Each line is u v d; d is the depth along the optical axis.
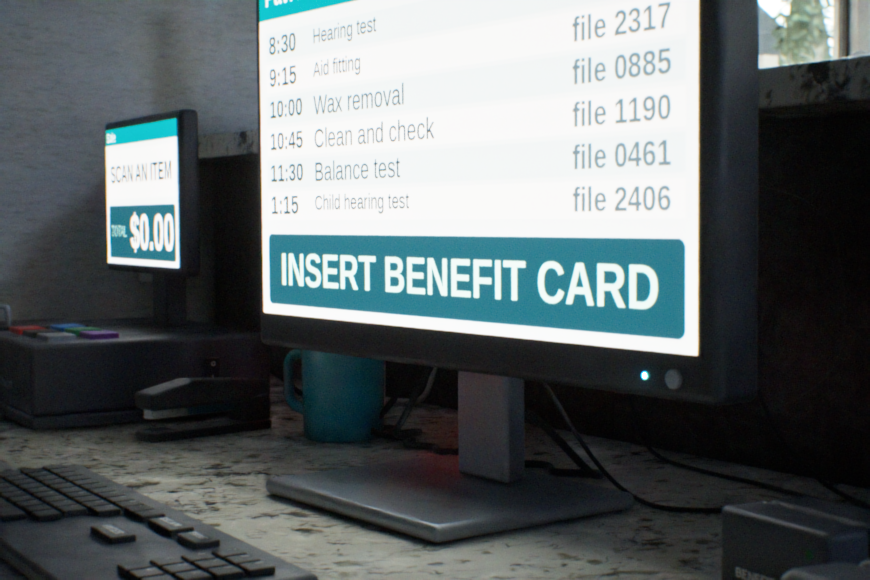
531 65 0.949
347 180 1.133
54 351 1.423
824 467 1.136
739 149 0.832
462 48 1.008
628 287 0.883
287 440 1.355
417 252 1.061
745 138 0.834
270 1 1.218
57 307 1.956
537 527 0.970
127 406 1.465
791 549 0.690
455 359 1.032
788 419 1.166
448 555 0.892
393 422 1.468
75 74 1.956
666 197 0.854
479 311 1.004
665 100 0.852
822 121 1.125
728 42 0.823
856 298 1.103
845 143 1.107
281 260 1.220
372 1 1.095
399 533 0.955
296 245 1.200
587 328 0.915
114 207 1.702
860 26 3.039
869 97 0.952
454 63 1.016
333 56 1.142
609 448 1.294
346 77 1.128
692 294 0.840
